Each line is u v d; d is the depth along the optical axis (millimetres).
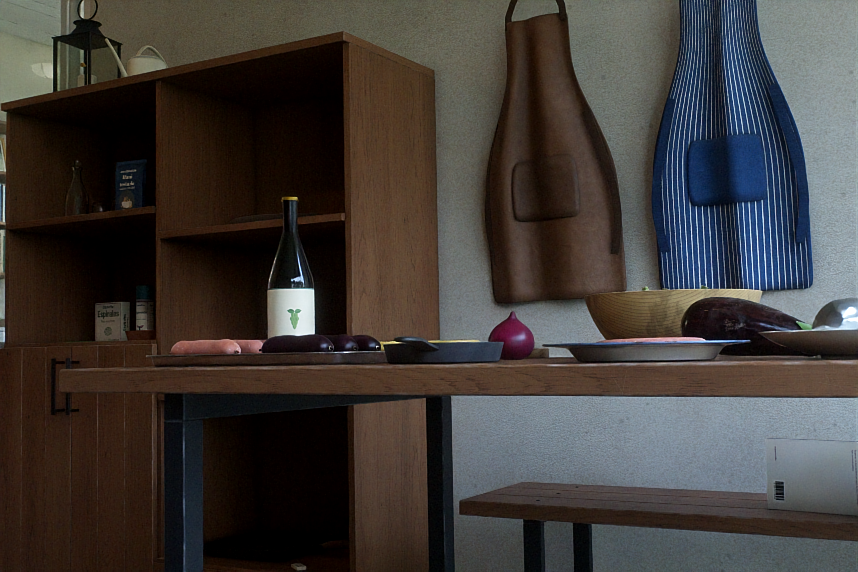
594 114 2559
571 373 1138
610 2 2552
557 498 2205
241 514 2955
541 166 2559
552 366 1150
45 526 2888
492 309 2679
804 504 1967
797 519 1884
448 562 2093
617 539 2479
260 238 2775
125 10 3424
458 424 2714
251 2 3146
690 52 2362
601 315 1636
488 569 2650
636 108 2505
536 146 2576
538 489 2352
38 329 3125
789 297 2302
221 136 2961
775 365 1028
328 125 2951
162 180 2754
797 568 2267
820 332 1084
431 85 2779
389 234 2565
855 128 2248
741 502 2101
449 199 2759
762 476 2314
